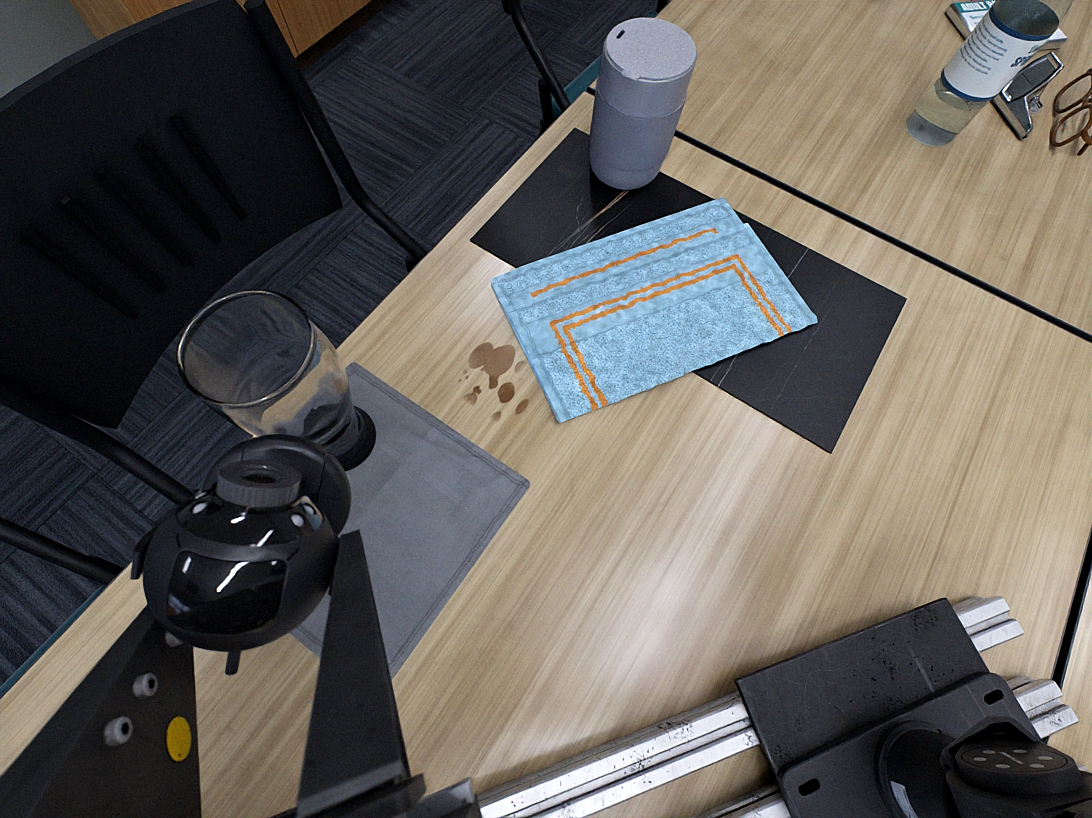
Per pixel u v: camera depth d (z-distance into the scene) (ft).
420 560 1.412
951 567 1.453
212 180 1.965
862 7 2.383
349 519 1.445
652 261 1.772
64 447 3.985
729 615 1.388
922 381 1.670
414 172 5.121
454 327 1.690
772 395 1.626
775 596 1.410
